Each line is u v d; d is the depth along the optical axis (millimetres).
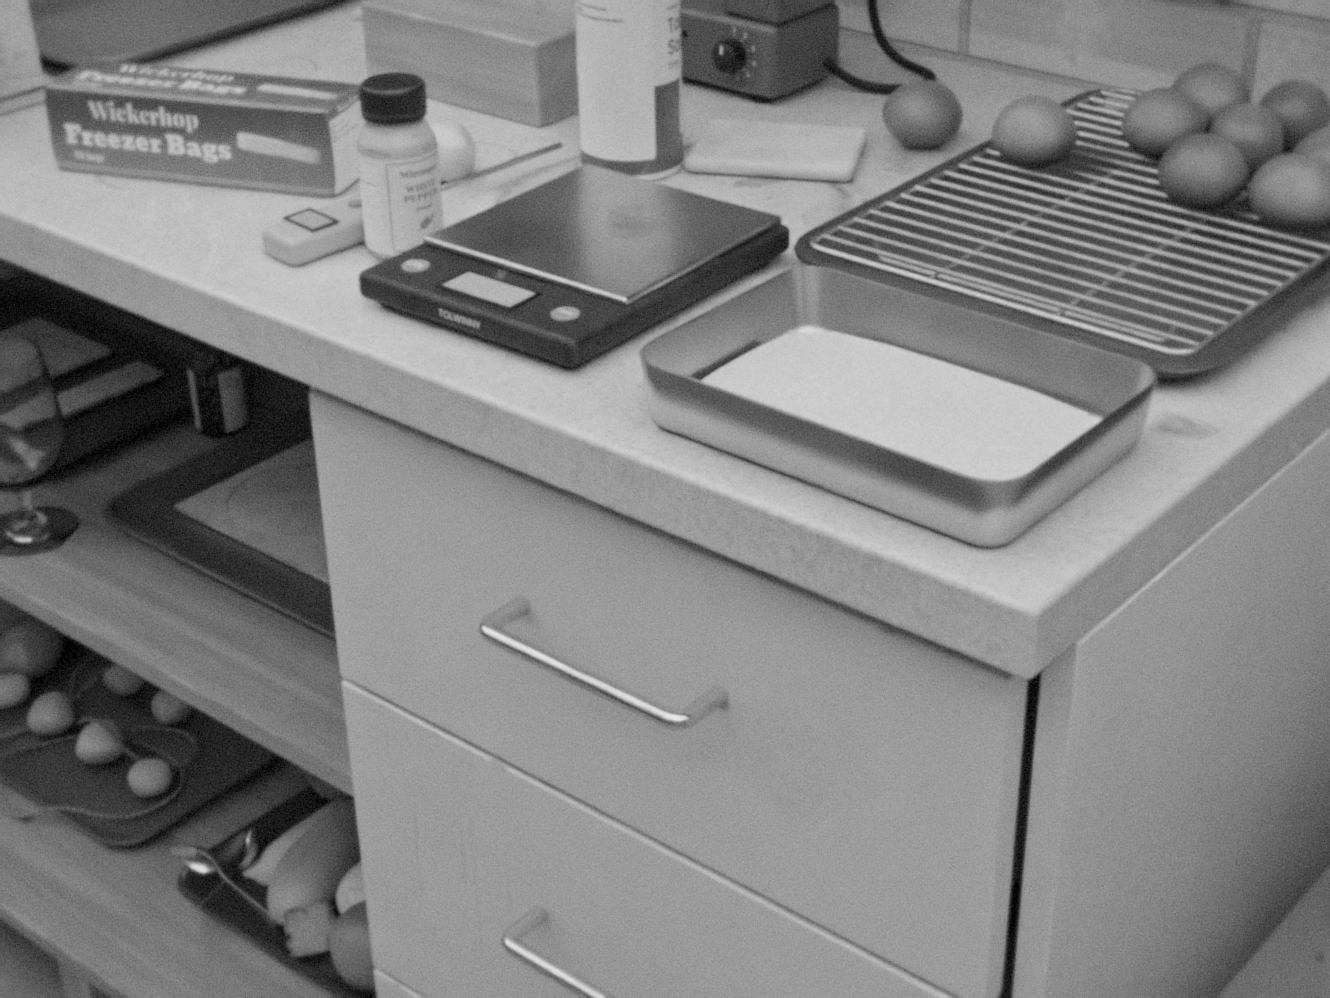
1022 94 1472
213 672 1533
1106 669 967
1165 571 987
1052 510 960
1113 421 961
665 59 1299
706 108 1456
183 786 2066
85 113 1339
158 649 1561
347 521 1234
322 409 1206
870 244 1233
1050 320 1096
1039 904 1013
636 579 1083
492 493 1133
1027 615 889
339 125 1305
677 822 1141
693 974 1188
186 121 1318
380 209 1204
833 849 1065
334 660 1545
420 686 1253
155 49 1559
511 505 1126
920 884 1033
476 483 1139
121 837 1998
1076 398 1031
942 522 933
